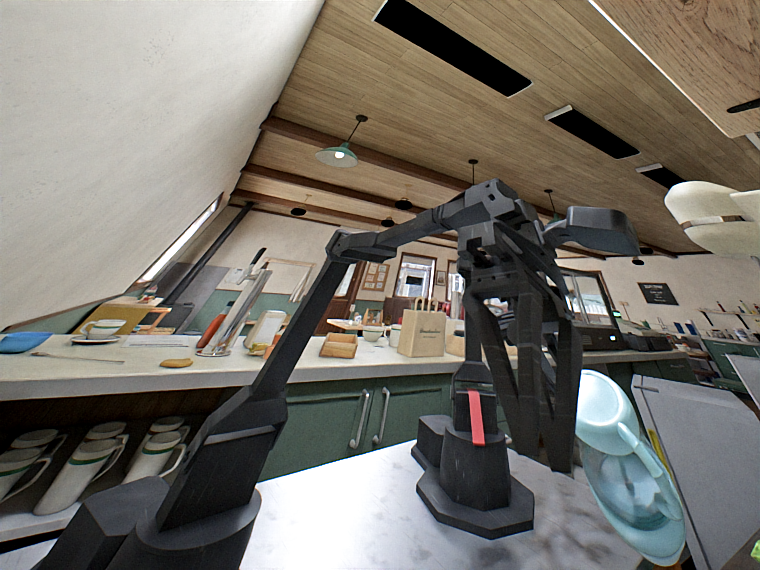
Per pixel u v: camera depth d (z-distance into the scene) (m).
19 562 0.278
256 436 0.312
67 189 0.679
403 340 1.203
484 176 3.239
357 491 0.418
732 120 0.354
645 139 2.274
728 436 1.004
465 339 0.605
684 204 0.446
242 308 1.000
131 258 1.763
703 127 2.068
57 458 0.713
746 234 0.373
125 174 0.884
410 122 2.343
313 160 3.242
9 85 0.392
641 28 0.251
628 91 1.798
